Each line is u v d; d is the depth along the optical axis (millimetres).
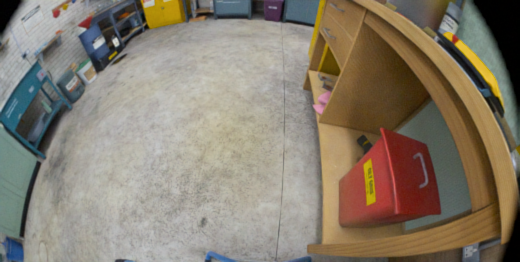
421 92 494
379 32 296
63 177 921
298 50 1678
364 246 340
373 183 437
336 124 869
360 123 816
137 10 1869
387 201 350
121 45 1874
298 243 789
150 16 2094
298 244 787
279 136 1092
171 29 2172
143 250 746
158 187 926
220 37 1837
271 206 885
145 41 2018
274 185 940
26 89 537
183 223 835
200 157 1020
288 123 1144
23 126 767
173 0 1870
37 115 1005
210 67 1473
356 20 401
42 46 621
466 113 92
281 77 1393
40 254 527
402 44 221
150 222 826
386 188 366
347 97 688
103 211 829
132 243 758
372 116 746
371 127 820
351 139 840
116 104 1291
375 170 438
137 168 981
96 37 1377
